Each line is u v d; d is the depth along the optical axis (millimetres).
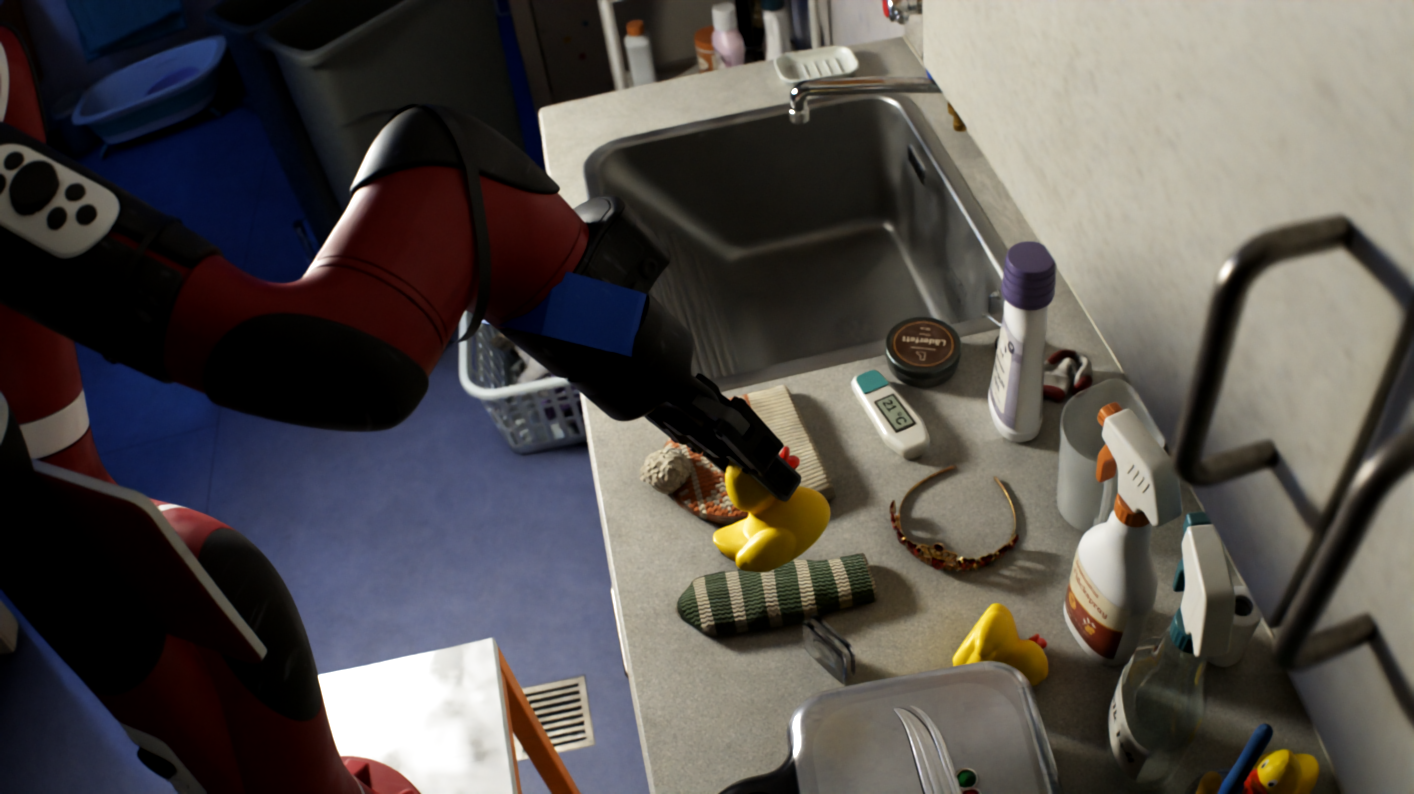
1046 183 494
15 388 706
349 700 1061
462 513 2342
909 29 1718
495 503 2351
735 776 949
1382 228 255
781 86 1681
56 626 572
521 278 617
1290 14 270
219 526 764
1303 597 263
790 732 860
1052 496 1114
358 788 886
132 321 499
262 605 735
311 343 515
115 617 605
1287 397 327
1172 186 374
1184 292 384
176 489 2476
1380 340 268
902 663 1007
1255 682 940
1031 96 484
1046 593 1038
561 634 2115
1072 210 471
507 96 2483
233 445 2554
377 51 2143
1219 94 324
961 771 800
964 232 1445
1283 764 802
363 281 535
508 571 2228
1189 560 745
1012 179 537
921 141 1549
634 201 1643
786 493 750
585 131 1654
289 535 2347
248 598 730
